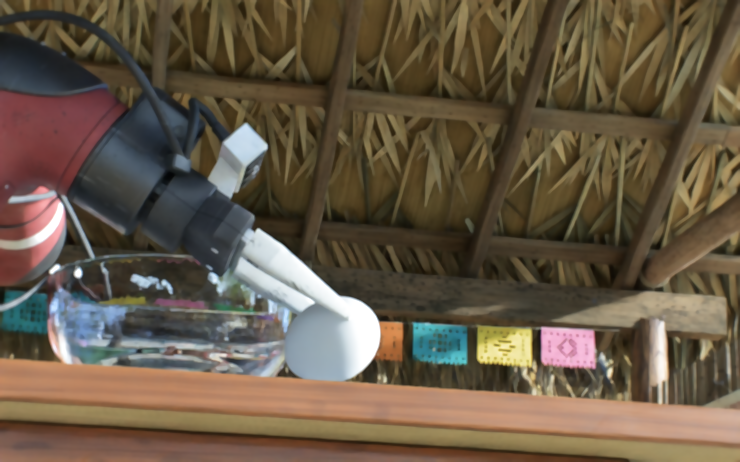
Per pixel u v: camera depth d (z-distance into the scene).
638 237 7.055
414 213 7.081
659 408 1.080
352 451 1.107
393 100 6.521
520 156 6.866
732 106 6.789
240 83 6.408
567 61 6.552
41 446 1.068
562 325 7.122
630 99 6.719
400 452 1.114
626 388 7.732
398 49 6.456
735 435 1.085
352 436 1.095
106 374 1.015
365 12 6.314
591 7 6.332
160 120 1.167
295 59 6.443
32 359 7.295
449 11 6.301
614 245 7.268
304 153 6.760
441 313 6.993
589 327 7.141
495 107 6.592
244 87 6.421
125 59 1.152
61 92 1.173
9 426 1.068
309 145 6.754
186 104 6.524
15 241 1.829
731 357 6.186
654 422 1.076
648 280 7.152
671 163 6.733
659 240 7.289
